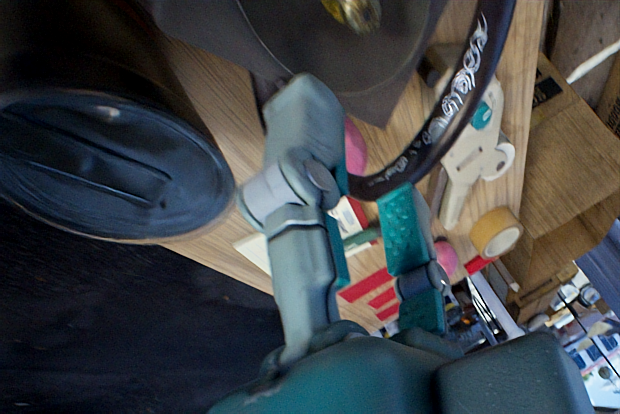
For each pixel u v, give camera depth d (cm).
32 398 131.2
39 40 12.4
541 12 31.3
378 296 63.6
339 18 15.1
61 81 11.8
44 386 129.2
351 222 40.9
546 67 83.0
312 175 6.0
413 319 9.7
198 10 13.2
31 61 11.8
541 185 75.9
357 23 14.0
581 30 122.3
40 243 86.5
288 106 7.1
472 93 10.4
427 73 27.1
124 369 145.7
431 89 29.0
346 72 17.3
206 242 33.0
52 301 101.7
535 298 140.3
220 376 196.5
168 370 163.7
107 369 139.9
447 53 28.2
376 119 21.5
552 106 80.2
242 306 152.4
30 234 83.6
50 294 99.5
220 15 13.5
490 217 58.2
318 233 5.8
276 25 14.2
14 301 95.6
